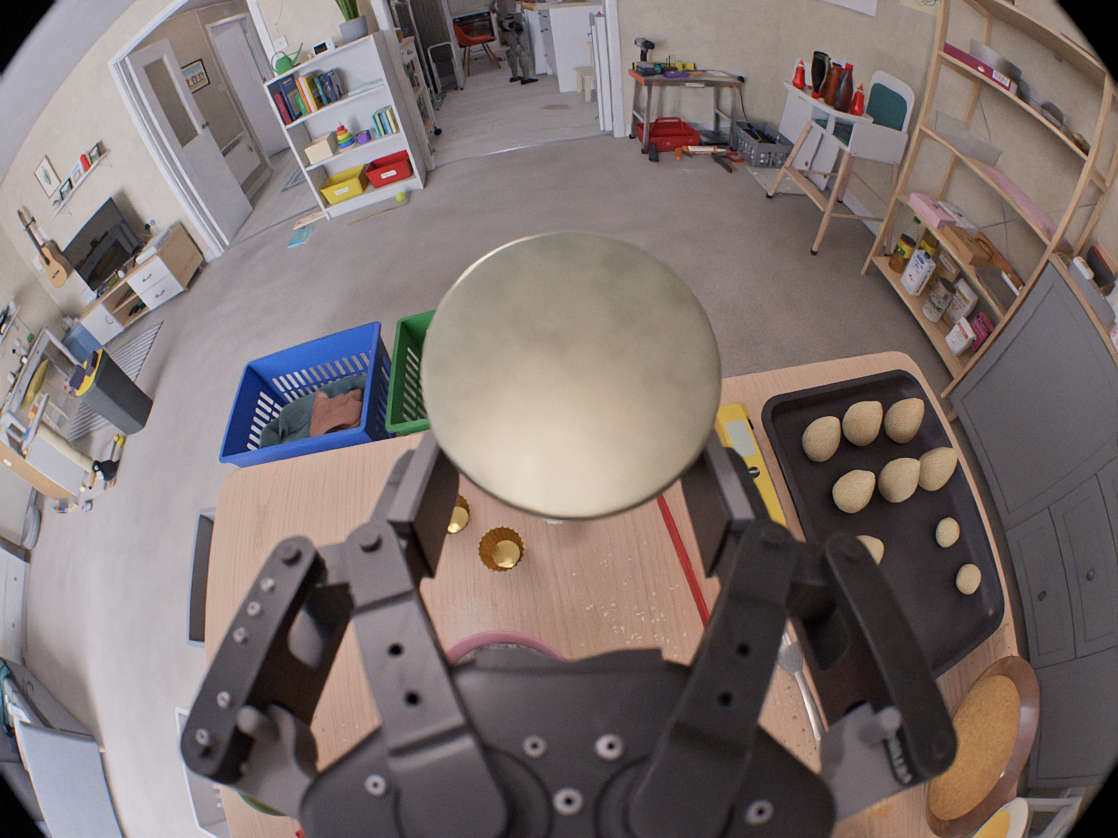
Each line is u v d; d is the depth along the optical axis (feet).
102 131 3.391
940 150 3.163
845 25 3.436
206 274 7.502
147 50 2.930
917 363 4.043
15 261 3.594
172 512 4.186
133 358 6.441
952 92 2.345
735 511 0.285
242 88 9.076
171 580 3.663
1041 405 1.974
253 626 0.197
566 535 1.153
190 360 5.798
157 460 4.712
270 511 1.287
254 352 5.488
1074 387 1.502
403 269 5.860
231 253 7.713
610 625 1.014
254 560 1.194
